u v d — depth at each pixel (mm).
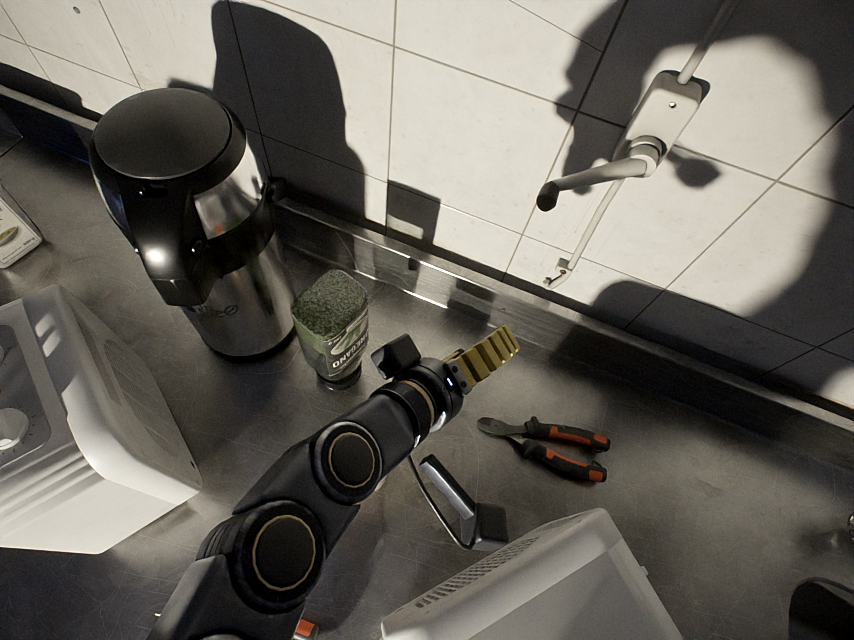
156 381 701
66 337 456
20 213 729
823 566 672
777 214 488
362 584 606
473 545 305
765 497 710
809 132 415
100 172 425
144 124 434
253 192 485
